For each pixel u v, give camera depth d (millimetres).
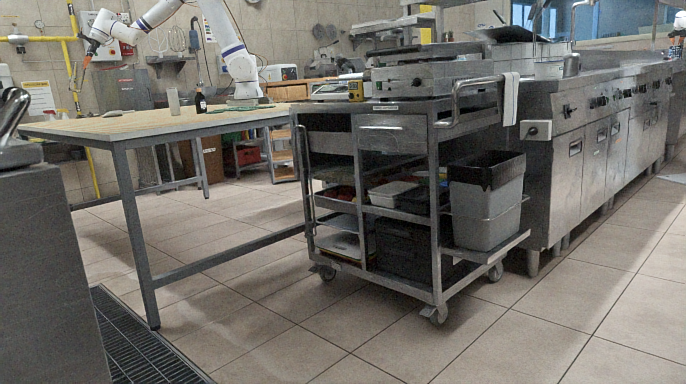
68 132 2018
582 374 1400
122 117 2768
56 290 573
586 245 2352
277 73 4938
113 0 4215
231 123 1983
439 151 2218
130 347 1753
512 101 1627
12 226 531
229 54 2726
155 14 2784
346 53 6462
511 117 1636
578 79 1900
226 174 5015
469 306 1849
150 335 1829
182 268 1927
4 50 3685
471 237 1514
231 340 1744
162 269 2492
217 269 2431
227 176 4900
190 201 3945
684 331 1571
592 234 2490
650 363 1424
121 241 3023
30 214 543
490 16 8605
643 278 1961
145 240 3004
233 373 1543
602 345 1532
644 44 6966
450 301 1901
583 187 2173
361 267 1897
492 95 1708
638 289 1874
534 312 1766
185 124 1830
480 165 1674
